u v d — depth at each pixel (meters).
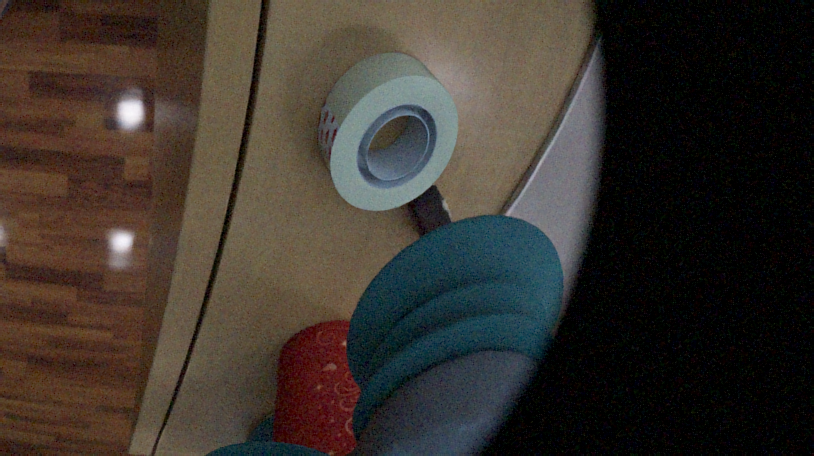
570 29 0.118
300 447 0.058
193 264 0.211
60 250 1.316
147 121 1.089
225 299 0.217
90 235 1.272
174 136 0.290
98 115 1.105
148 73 1.037
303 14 0.151
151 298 0.353
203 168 0.187
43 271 1.367
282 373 0.211
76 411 1.752
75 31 1.024
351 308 0.208
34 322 1.491
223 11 0.158
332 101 0.157
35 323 1.493
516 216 0.159
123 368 1.544
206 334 0.231
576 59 0.122
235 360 0.239
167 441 0.298
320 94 0.162
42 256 1.339
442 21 0.138
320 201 0.183
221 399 0.261
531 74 0.134
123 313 1.399
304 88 0.163
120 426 1.772
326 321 0.215
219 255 0.210
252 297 0.213
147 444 0.307
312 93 0.163
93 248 1.292
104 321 1.431
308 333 0.214
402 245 0.185
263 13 0.161
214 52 0.165
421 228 0.156
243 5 0.156
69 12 1.007
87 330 1.467
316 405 0.172
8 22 1.041
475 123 0.151
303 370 0.196
